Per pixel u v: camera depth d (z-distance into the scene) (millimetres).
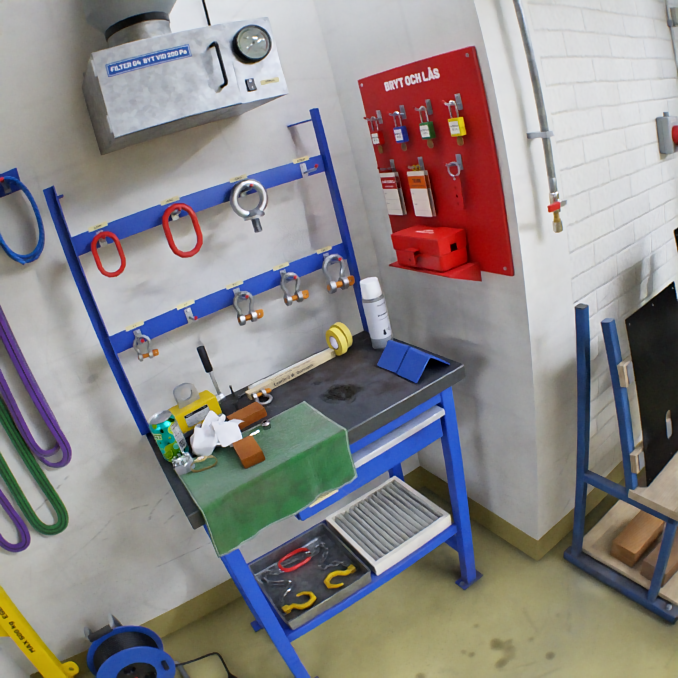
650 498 1176
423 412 1307
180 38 958
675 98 1491
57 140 1155
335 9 1337
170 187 1349
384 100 1344
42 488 1309
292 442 1150
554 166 1107
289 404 1316
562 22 1098
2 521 1290
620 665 1157
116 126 947
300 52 1430
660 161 1488
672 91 1471
